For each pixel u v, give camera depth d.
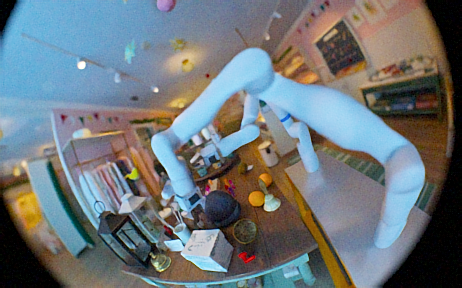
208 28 1.958
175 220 0.661
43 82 0.643
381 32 0.863
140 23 1.175
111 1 0.678
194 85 4.484
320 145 1.894
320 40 2.458
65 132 1.159
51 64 0.623
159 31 1.488
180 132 0.326
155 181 2.505
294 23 2.917
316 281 0.246
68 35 0.594
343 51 1.969
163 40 1.709
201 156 0.515
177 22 1.503
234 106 8.018
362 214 0.211
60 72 0.820
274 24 2.660
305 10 2.273
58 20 0.373
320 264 0.360
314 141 2.153
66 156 1.042
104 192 1.131
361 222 0.189
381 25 0.788
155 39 1.592
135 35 1.300
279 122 2.422
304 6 2.122
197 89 5.110
